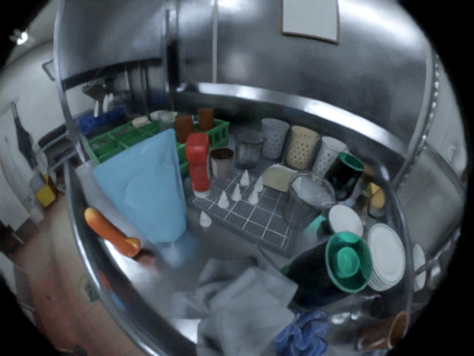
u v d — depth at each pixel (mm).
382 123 305
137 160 175
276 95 521
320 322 116
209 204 370
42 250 581
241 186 426
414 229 266
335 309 140
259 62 487
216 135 660
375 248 186
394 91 208
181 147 414
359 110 353
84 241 182
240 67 544
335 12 176
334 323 115
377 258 165
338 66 319
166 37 624
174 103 867
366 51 209
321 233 293
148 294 185
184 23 515
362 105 335
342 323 107
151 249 263
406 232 159
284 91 504
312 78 408
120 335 372
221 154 464
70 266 651
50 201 1066
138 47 496
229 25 435
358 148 401
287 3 249
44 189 950
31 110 618
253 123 639
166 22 549
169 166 229
